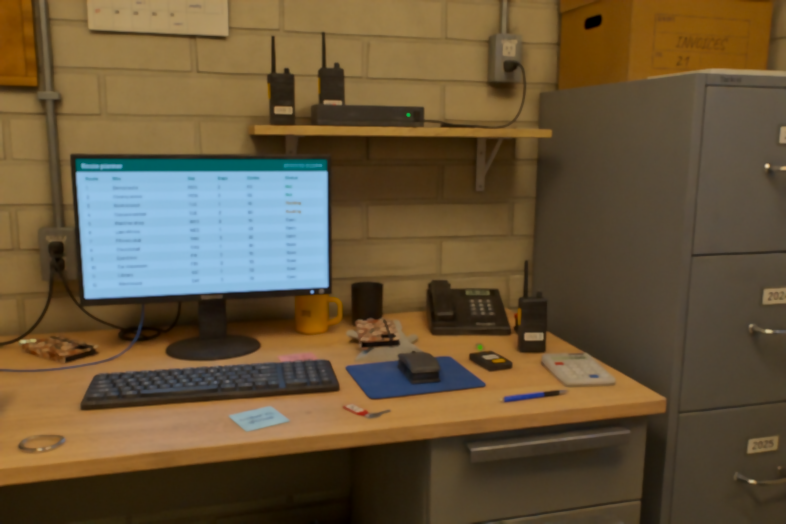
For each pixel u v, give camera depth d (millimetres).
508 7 1777
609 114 1546
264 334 1634
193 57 1619
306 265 1531
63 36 1538
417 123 1634
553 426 1222
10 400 1213
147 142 1622
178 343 1520
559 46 1856
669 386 1379
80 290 1416
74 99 1564
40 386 1281
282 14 1655
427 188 1822
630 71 1556
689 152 1297
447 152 1820
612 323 1566
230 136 1668
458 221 1860
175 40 1600
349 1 1689
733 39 1619
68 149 1580
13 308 1604
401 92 1760
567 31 1792
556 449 1192
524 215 1909
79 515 1672
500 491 1216
